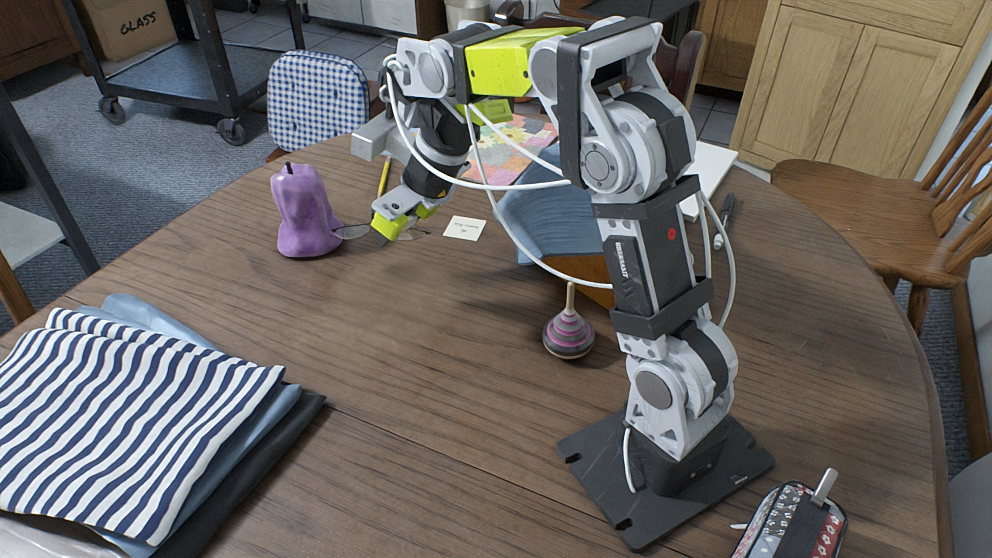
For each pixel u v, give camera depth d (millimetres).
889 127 1948
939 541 566
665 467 554
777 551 467
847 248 887
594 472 601
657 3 2237
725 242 526
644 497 582
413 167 645
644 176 442
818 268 853
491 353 729
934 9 1725
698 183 482
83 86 3036
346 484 600
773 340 749
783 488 520
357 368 709
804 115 2108
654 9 2186
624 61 472
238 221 921
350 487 597
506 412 665
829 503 508
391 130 665
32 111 2830
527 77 478
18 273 1979
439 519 574
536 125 1151
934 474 618
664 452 553
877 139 1989
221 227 910
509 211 811
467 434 644
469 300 797
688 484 587
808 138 2130
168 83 2609
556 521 574
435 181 660
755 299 804
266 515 575
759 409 672
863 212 1505
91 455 589
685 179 493
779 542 473
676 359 503
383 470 612
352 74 2007
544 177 740
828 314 784
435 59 541
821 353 734
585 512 580
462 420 657
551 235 729
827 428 654
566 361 721
